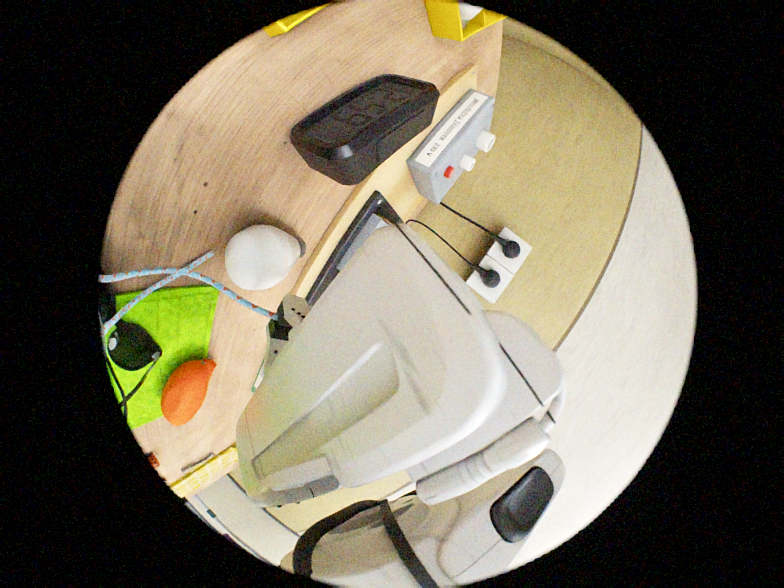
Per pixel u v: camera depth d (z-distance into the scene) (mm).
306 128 135
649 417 346
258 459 95
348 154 125
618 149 369
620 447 382
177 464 188
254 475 91
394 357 58
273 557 511
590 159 413
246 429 107
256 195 156
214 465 336
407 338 57
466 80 235
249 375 322
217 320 196
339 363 70
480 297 526
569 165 438
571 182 442
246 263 140
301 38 69
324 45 87
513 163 485
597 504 367
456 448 52
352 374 68
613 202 405
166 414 116
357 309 71
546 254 478
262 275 151
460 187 526
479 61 223
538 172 468
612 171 392
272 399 92
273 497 66
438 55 168
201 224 123
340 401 68
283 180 170
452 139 275
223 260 165
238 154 114
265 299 257
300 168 176
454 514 51
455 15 85
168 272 100
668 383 323
